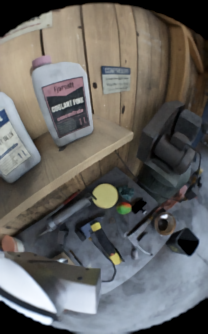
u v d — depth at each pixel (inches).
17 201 5.83
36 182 6.85
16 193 6.26
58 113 6.47
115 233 17.81
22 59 3.54
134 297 19.47
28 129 9.72
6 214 5.08
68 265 3.91
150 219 17.96
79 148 8.81
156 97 22.23
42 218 20.01
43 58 3.08
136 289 23.31
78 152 8.49
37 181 6.90
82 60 7.68
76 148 8.85
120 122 20.09
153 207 20.34
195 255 26.73
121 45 7.54
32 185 6.69
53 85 4.77
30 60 4.27
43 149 9.28
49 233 17.86
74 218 20.18
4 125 4.01
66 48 5.34
